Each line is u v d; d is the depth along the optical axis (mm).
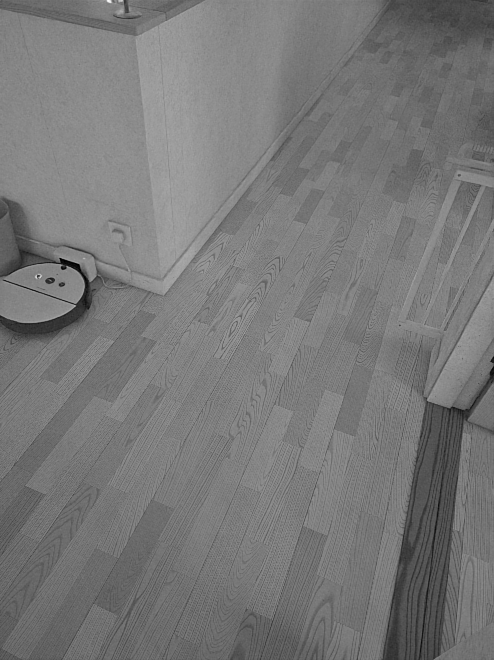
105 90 1385
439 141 2916
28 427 1454
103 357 1651
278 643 1107
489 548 1277
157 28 1329
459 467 1434
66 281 1783
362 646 1112
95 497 1317
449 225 2306
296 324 1805
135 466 1384
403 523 1310
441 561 1244
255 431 1482
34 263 1968
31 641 1087
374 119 3088
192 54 1548
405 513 1330
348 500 1347
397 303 1912
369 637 1124
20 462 1376
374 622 1146
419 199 2453
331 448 1455
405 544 1269
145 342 1707
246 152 2298
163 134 1528
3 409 1492
